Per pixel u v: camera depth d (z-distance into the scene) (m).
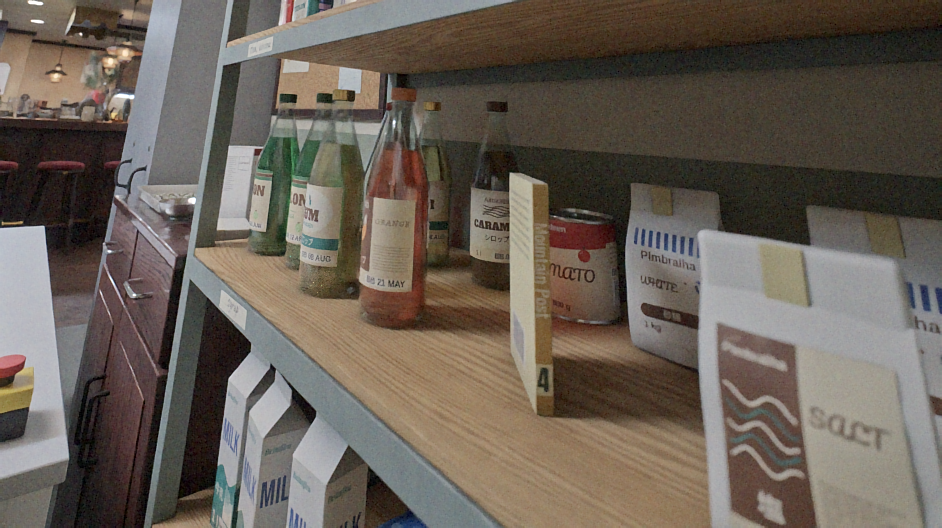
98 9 5.590
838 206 0.520
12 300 1.043
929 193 0.471
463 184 0.953
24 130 4.047
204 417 0.823
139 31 8.378
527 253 0.432
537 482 0.306
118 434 0.887
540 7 0.493
